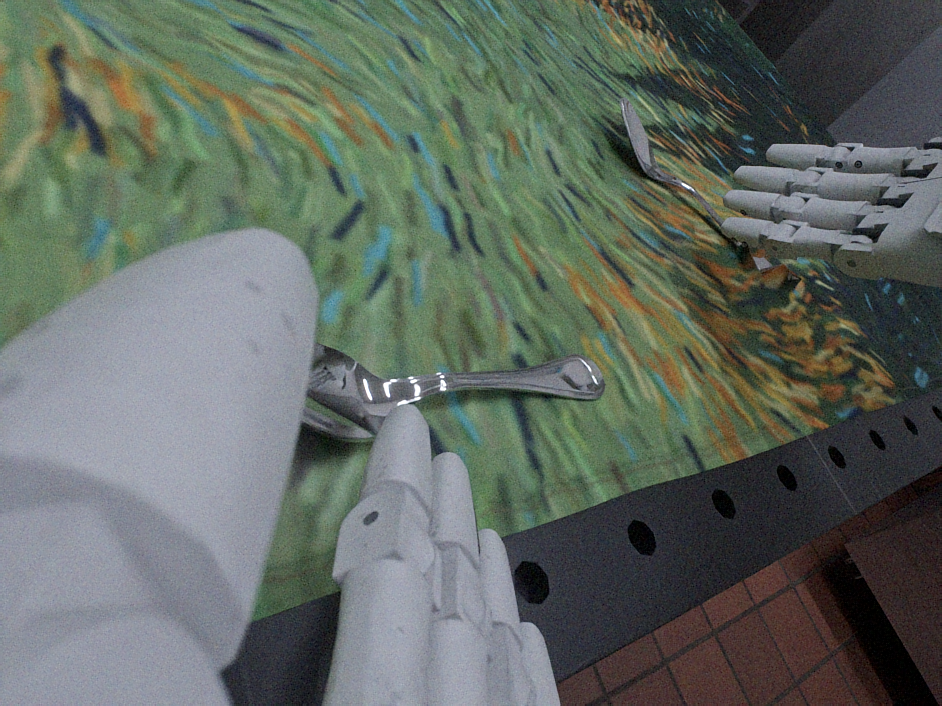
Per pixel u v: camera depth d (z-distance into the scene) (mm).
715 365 294
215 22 248
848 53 1466
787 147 334
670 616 201
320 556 156
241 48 249
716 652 1149
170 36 232
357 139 254
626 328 274
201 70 229
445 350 215
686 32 587
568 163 330
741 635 1202
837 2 1293
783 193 323
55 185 175
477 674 99
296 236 209
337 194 230
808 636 1292
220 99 226
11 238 161
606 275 289
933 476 1812
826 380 342
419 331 214
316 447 172
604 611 190
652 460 236
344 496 168
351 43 290
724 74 573
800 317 368
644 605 199
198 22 242
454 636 102
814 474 288
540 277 264
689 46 566
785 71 1437
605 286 283
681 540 222
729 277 351
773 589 1316
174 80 221
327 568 155
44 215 169
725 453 261
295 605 147
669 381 269
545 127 340
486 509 188
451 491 135
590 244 297
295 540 155
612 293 283
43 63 196
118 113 200
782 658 1222
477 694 96
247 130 225
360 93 272
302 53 267
